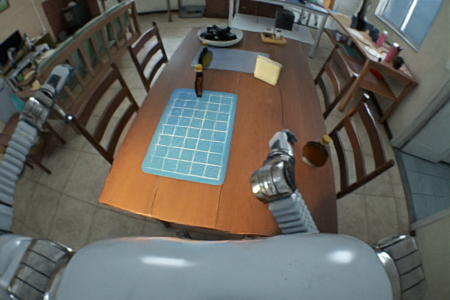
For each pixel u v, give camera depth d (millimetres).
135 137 725
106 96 1938
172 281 99
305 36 2423
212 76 925
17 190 1289
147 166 659
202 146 706
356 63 1794
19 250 135
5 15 1352
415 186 1431
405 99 1437
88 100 676
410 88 1303
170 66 974
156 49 1155
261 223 573
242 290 95
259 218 581
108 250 120
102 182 1410
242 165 674
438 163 1603
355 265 103
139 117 778
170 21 3058
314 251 118
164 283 97
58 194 1323
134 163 666
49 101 338
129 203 590
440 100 958
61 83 376
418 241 1041
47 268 125
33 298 92
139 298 87
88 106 683
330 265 104
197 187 629
